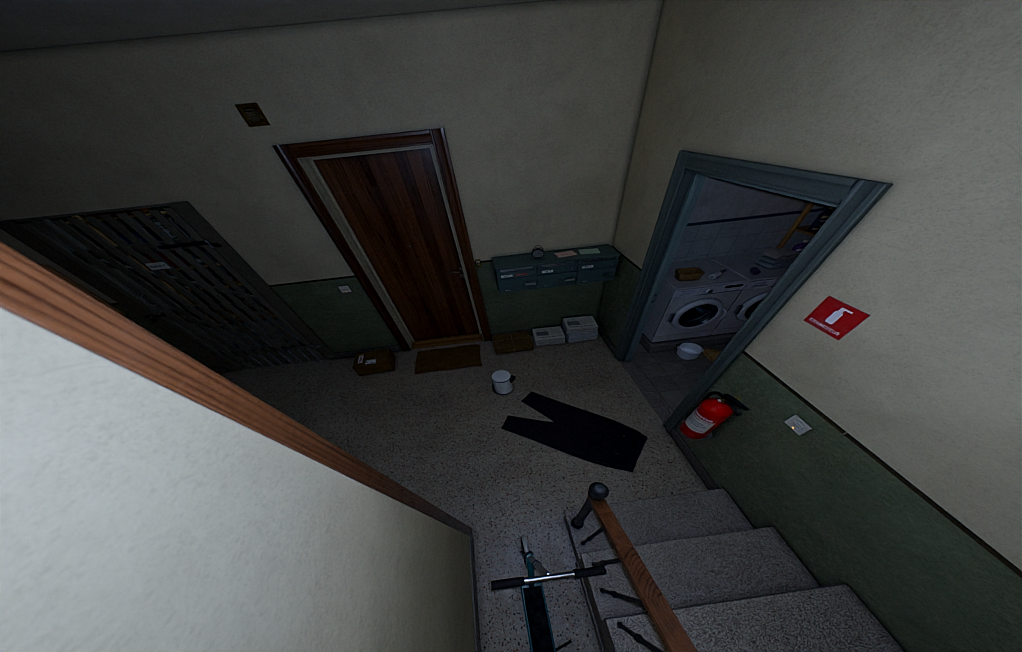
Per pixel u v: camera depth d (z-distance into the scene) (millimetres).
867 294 986
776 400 1404
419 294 3116
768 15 1095
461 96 1769
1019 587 802
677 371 2947
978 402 803
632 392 2786
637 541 1718
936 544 951
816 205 2630
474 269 2735
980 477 829
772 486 1534
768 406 1454
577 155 2093
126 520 311
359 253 2601
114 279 2483
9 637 231
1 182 1848
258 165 1928
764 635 1161
